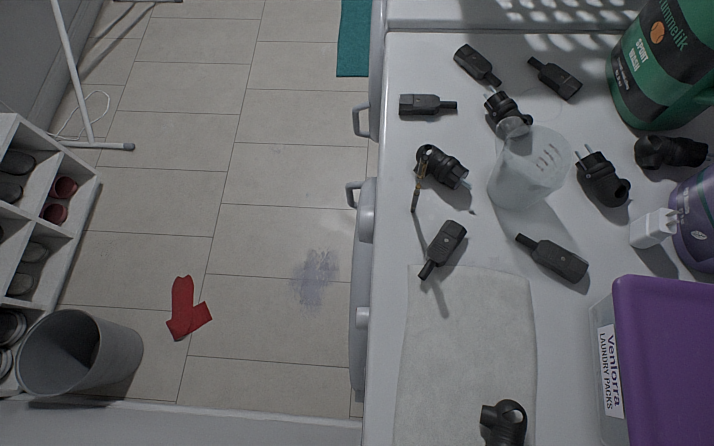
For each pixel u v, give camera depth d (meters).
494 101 0.579
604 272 0.510
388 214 0.557
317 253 1.562
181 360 1.433
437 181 0.573
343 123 1.793
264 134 1.793
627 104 0.576
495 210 0.551
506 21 0.688
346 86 1.874
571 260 0.498
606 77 0.624
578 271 0.492
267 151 1.757
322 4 2.092
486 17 0.690
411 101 0.605
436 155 0.548
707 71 0.470
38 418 1.013
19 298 1.473
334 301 1.485
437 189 0.568
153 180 1.729
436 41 0.675
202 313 1.489
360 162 1.711
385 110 0.626
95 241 1.632
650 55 0.524
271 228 1.613
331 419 1.287
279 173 1.710
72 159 1.538
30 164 1.430
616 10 0.680
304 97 1.862
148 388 1.402
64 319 1.282
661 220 0.474
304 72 1.920
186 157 1.767
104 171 1.760
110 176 1.749
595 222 0.537
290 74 1.920
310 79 1.902
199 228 1.630
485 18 0.690
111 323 1.325
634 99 0.562
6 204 1.277
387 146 0.600
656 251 0.517
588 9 0.685
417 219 0.552
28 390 1.153
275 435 0.999
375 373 0.478
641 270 0.509
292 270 1.540
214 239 1.607
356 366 0.780
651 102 0.540
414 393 0.467
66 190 1.613
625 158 0.571
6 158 1.413
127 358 1.343
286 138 1.778
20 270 1.515
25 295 1.476
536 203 0.552
